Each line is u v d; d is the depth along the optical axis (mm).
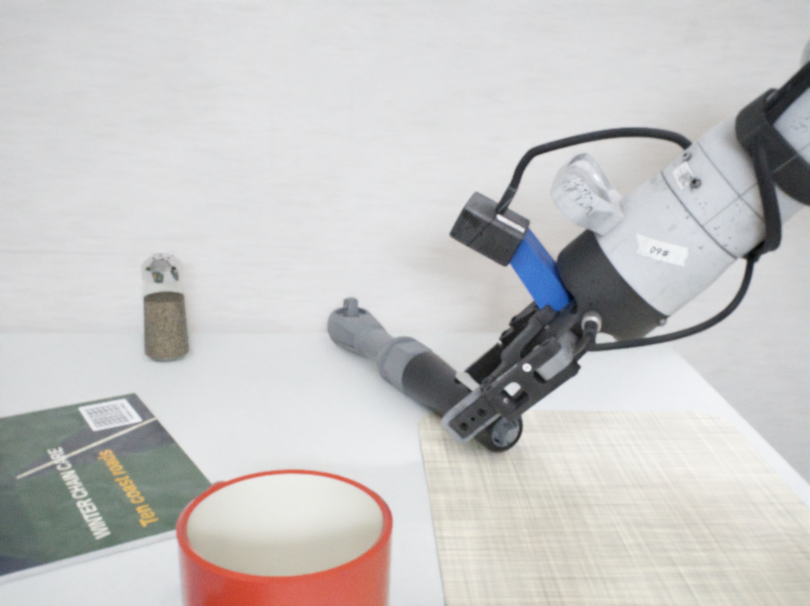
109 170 805
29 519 522
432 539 522
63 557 488
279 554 403
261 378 740
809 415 926
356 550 391
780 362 906
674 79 816
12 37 767
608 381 753
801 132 497
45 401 688
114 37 773
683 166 540
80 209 814
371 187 826
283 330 860
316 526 399
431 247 846
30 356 774
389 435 648
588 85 812
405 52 793
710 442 645
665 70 813
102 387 715
